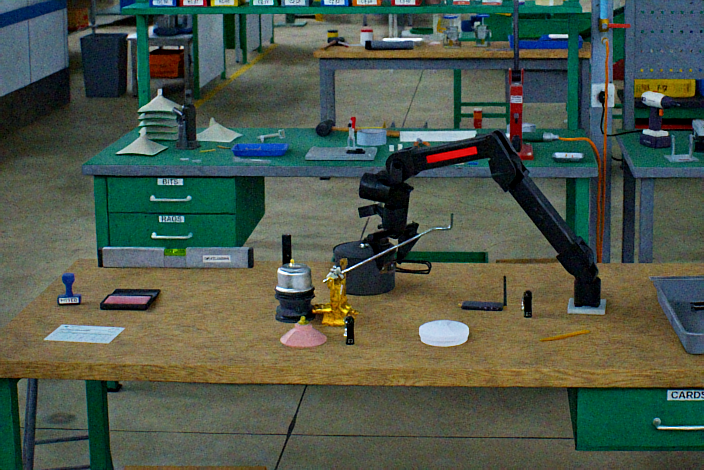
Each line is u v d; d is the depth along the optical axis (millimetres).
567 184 5494
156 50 12439
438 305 3244
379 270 3323
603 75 5429
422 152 3240
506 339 2998
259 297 3312
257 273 3516
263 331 3059
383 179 3280
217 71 12755
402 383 2830
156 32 12046
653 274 3483
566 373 2811
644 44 5464
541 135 5246
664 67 5472
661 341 2972
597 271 3213
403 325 3098
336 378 2835
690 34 5450
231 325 3101
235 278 3472
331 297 3106
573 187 5494
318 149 5060
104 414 3633
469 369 2821
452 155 3221
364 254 3310
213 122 5366
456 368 2823
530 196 3182
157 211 4930
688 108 8500
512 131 5029
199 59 11969
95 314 3178
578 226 4876
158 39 11925
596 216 5506
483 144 3196
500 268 3551
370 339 3004
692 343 2875
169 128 5338
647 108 8512
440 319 3139
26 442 4097
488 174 4825
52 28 11338
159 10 5298
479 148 3200
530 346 2951
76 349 2936
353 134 5080
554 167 4814
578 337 3006
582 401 2849
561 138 5249
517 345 2958
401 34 15308
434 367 2827
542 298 3292
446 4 5334
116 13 17913
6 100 10237
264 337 3019
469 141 3206
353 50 8559
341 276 3114
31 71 10814
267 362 2860
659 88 8586
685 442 2851
